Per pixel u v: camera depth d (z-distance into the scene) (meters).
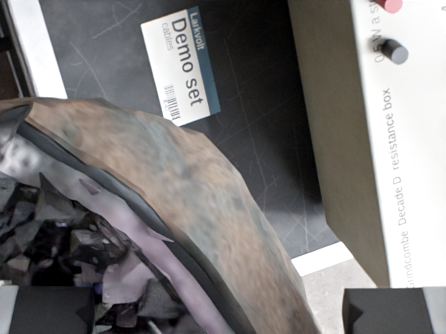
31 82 1.030
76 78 1.019
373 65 0.893
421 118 0.928
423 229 0.984
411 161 0.947
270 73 1.062
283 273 0.157
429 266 1.006
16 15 0.976
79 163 0.137
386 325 0.148
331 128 1.017
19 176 0.136
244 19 1.029
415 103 0.920
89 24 0.997
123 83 1.032
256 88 1.066
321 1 0.926
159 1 1.002
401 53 0.874
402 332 0.147
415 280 1.010
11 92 1.321
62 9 0.984
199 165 0.151
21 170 0.136
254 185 1.118
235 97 1.066
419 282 1.012
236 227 0.151
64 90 1.021
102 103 0.146
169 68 1.035
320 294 1.574
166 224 0.141
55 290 0.156
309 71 1.022
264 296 0.148
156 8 1.004
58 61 1.007
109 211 0.140
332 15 0.911
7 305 0.154
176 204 0.143
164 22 1.012
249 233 0.152
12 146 0.135
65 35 0.997
